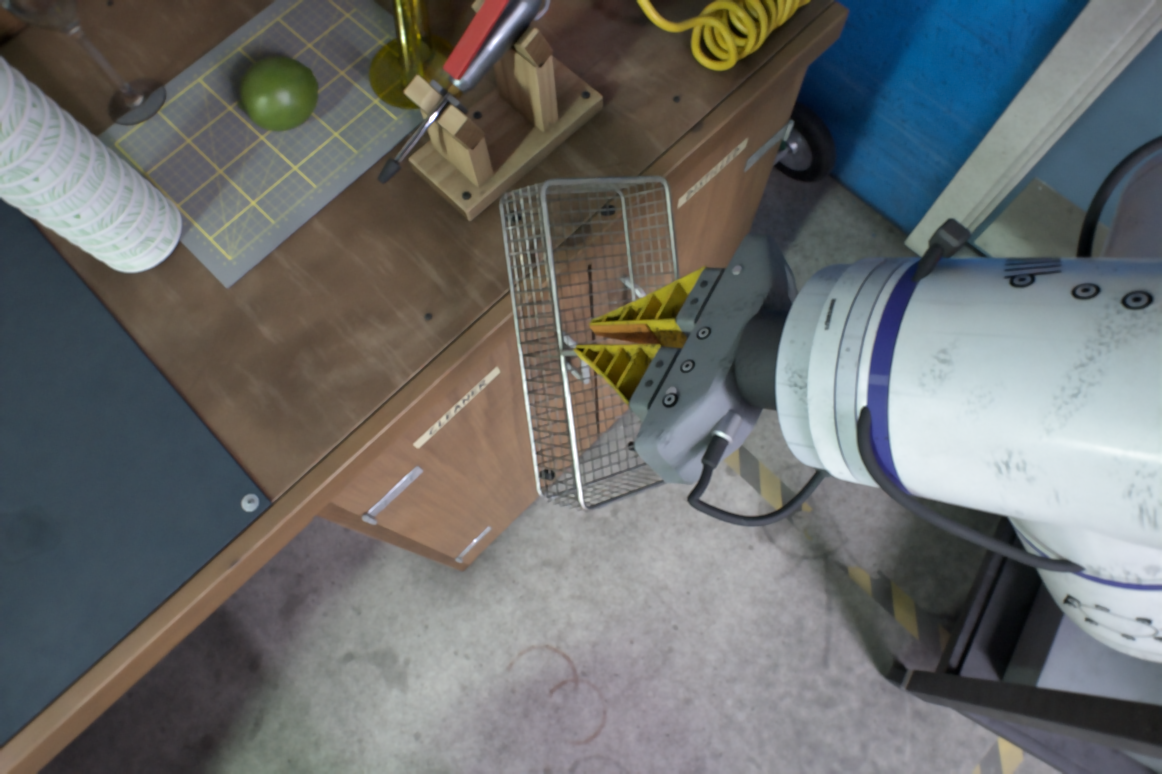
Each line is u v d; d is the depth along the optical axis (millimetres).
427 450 769
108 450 625
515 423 937
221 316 664
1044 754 1150
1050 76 1127
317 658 1425
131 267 675
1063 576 322
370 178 703
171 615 586
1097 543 270
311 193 696
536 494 1352
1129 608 314
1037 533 296
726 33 682
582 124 710
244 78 673
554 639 1423
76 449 627
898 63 1339
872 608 1422
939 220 1520
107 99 741
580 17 754
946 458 274
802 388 311
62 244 692
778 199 1700
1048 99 1156
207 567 596
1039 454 250
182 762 1376
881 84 1403
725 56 724
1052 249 1479
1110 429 233
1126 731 744
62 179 555
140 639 581
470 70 590
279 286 671
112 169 602
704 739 1361
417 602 1452
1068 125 1224
